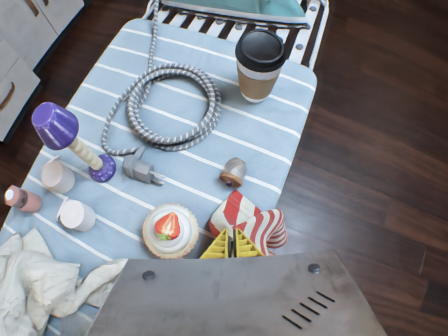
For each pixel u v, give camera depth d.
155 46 0.477
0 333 0.245
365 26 1.624
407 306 1.073
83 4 1.644
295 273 0.125
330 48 1.561
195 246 0.364
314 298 0.107
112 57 0.474
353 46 1.565
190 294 0.117
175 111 0.430
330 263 0.129
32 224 0.380
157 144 0.406
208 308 0.108
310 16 0.517
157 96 0.441
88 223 0.360
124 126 0.426
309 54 1.548
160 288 0.122
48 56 1.636
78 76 1.569
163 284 0.125
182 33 0.484
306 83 0.439
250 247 0.196
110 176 0.393
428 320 1.037
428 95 1.438
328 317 0.095
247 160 0.400
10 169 1.389
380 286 1.118
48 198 0.392
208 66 0.456
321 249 1.196
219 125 0.419
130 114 0.401
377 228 1.209
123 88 0.450
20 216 0.384
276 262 0.136
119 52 0.477
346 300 0.102
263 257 0.142
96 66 0.469
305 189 1.291
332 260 0.131
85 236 0.372
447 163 1.293
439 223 1.190
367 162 1.319
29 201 0.356
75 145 0.308
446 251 1.140
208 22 1.657
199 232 0.370
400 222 1.209
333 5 1.692
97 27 1.701
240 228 0.236
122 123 0.428
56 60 1.628
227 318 0.101
